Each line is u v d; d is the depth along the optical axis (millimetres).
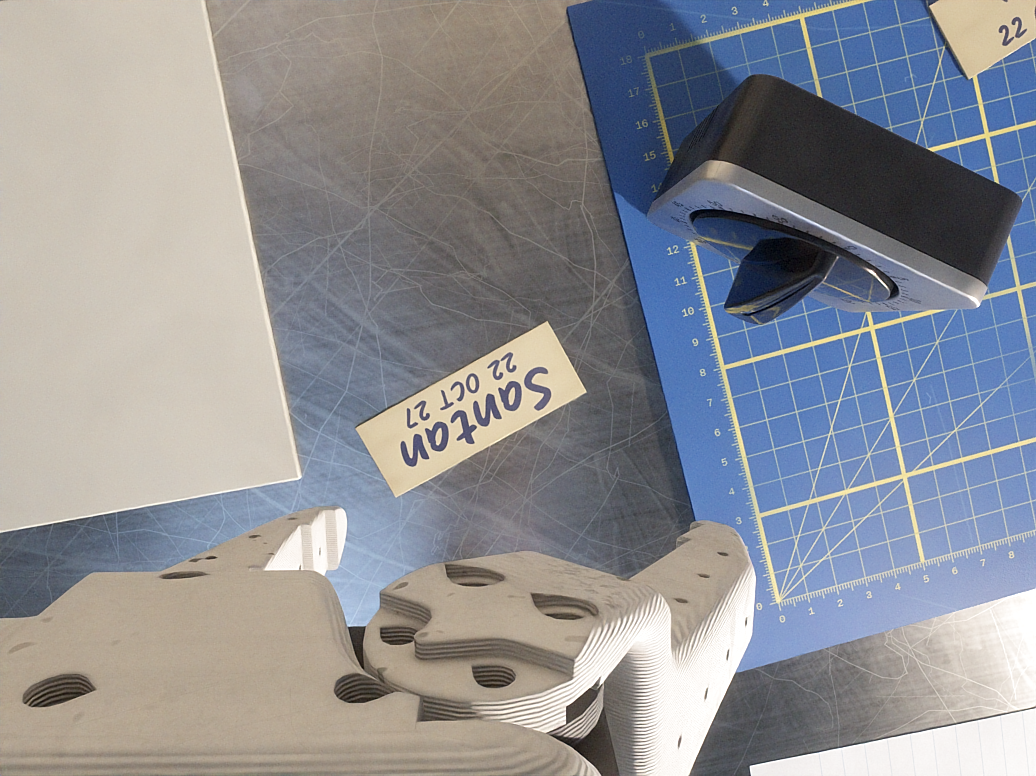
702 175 167
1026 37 231
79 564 240
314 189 232
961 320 240
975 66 232
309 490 240
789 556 244
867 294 193
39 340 230
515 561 77
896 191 164
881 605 247
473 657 58
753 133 162
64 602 63
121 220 228
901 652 251
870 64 232
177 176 228
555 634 58
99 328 231
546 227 235
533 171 234
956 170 164
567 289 237
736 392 239
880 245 164
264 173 231
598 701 59
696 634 87
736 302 206
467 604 63
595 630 60
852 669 251
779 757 253
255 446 235
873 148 163
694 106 231
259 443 235
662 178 233
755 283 200
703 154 176
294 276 234
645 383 241
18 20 222
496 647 58
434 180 233
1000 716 254
